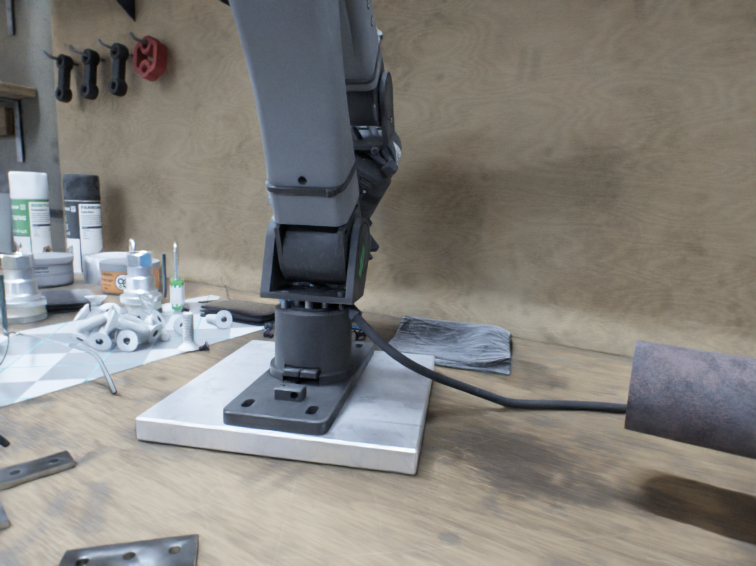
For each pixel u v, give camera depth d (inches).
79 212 38.28
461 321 26.97
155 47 34.18
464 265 26.49
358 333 23.68
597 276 23.24
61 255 34.68
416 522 10.69
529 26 23.37
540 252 24.42
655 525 10.88
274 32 11.88
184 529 10.18
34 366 18.85
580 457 13.70
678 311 21.76
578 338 24.02
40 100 46.24
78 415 15.05
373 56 17.11
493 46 24.31
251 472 12.36
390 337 24.77
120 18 38.01
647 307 22.35
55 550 9.44
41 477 11.75
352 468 12.73
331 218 14.59
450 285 27.03
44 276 33.09
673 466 13.40
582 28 22.26
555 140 23.42
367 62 16.85
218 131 34.29
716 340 21.17
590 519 11.01
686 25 20.32
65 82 40.42
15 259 24.39
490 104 24.74
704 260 21.04
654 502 11.73
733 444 10.11
